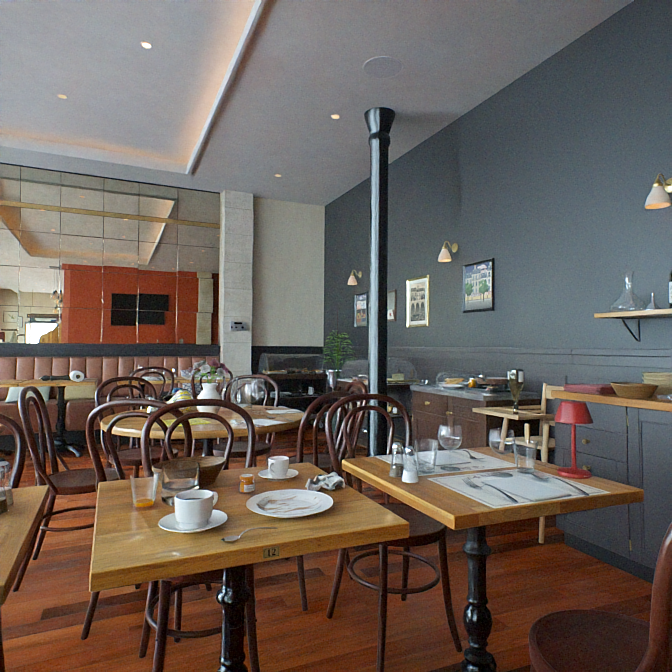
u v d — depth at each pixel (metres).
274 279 7.466
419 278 5.327
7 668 1.883
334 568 2.679
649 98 3.118
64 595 2.404
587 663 1.165
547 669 1.134
